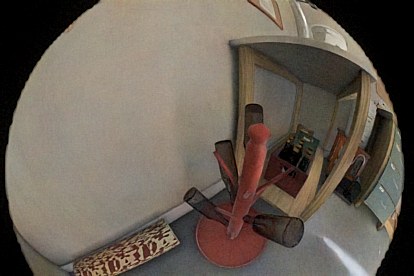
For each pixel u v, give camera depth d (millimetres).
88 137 219
